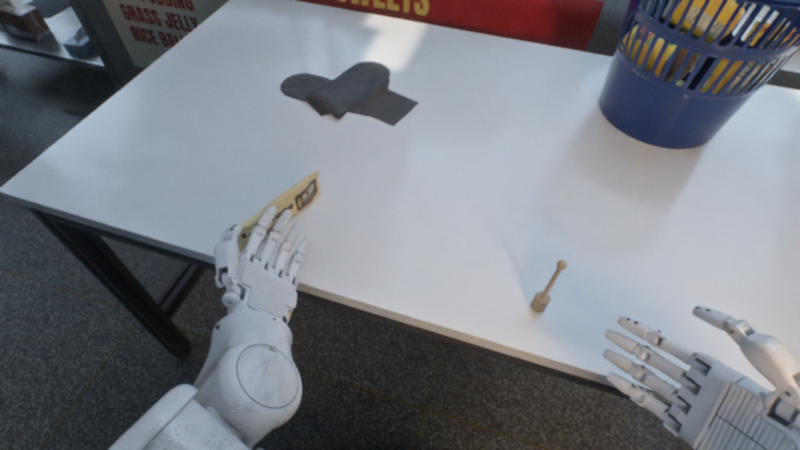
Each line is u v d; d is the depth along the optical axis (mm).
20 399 1202
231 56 985
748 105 909
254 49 1005
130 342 1310
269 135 820
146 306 1076
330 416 1191
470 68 974
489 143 818
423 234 682
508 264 650
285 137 817
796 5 578
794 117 887
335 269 638
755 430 343
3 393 1211
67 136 807
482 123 855
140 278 1447
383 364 1283
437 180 755
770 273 649
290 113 862
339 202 719
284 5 1141
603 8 1075
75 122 1935
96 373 1250
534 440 1163
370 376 1261
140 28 1573
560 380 1264
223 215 697
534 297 594
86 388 1224
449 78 948
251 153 788
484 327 586
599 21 1100
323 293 626
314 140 814
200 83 918
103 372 1252
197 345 1308
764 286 635
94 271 919
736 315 605
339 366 1277
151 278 1448
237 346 373
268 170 762
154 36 1581
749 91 710
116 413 1184
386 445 1148
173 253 716
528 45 1040
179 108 865
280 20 1091
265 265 534
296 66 965
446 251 662
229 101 882
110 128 823
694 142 803
